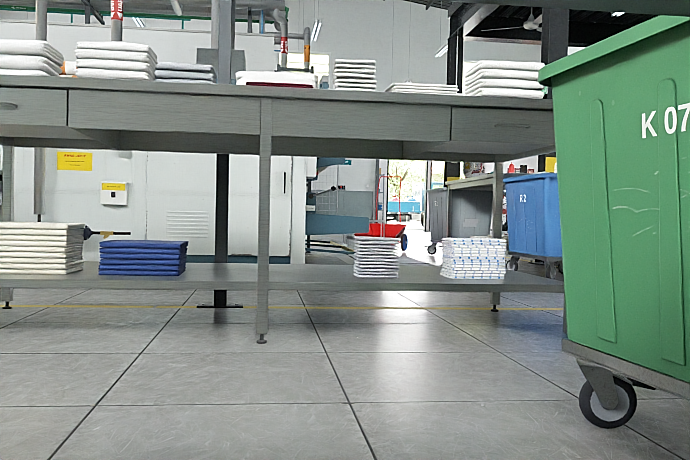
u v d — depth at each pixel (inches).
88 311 119.24
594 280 54.29
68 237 96.89
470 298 151.71
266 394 67.08
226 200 127.26
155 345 90.37
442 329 108.73
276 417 59.61
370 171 780.76
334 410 62.17
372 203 782.10
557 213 193.13
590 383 57.72
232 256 185.29
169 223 181.94
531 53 800.69
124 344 90.53
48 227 95.26
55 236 95.59
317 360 83.35
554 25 268.06
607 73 51.15
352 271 113.22
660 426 59.49
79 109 89.63
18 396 64.34
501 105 95.58
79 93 89.57
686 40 42.58
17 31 305.50
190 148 123.01
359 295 152.60
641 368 49.02
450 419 60.15
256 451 50.95
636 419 61.44
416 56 783.62
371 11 775.61
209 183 183.18
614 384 57.48
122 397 64.85
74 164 187.33
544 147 107.12
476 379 75.38
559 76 58.14
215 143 123.54
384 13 777.54
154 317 114.24
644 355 48.36
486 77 102.84
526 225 207.37
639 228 48.22
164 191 181.77
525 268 249.38
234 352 86.99
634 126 48.21
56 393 65.69
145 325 105.99
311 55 828.31
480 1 10.64
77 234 102.49
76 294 142.90
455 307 135.82
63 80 88.15
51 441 52.15
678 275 44.09
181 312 120.63
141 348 88.14
